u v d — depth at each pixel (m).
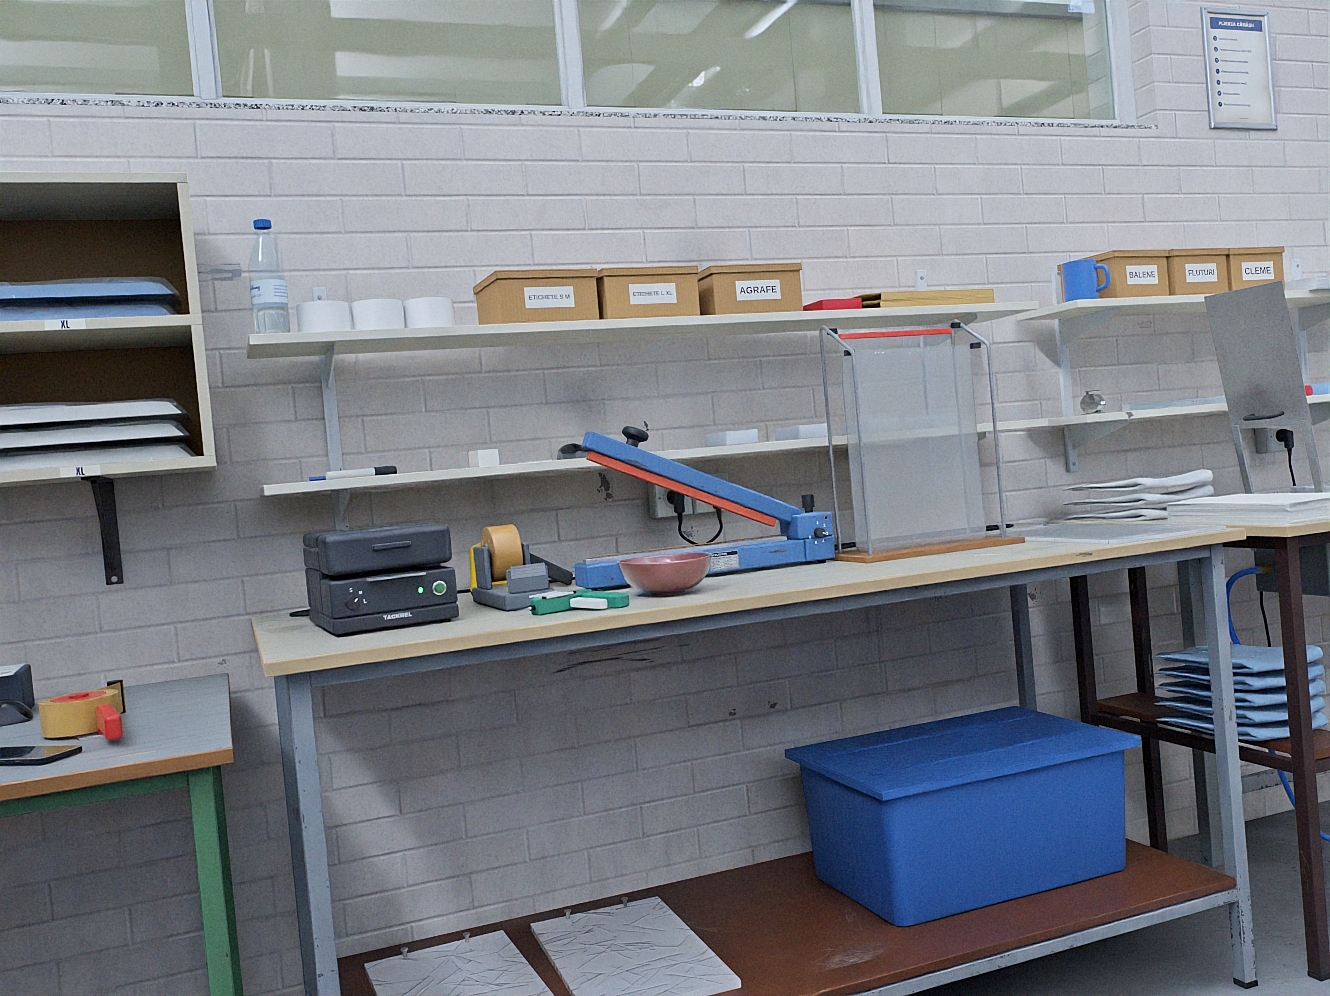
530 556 2.315
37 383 2.177
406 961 2.222
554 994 2.056
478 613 1.996
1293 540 2.292
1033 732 2.479
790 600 1.924
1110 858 2.369
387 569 1.874
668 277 2.403
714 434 2.524
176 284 2.263
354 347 2.280
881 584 1.985
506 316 2.279
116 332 2.025
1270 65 3.297
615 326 2.348
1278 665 2.406
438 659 1.750
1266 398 2.662
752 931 2.252
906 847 2.194
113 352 2.223
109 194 2.047
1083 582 2.864
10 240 2.163
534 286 2.302
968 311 2.646
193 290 2.019
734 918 2.324
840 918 2.276
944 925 2.199
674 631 1.885
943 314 2.647
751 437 2.488
